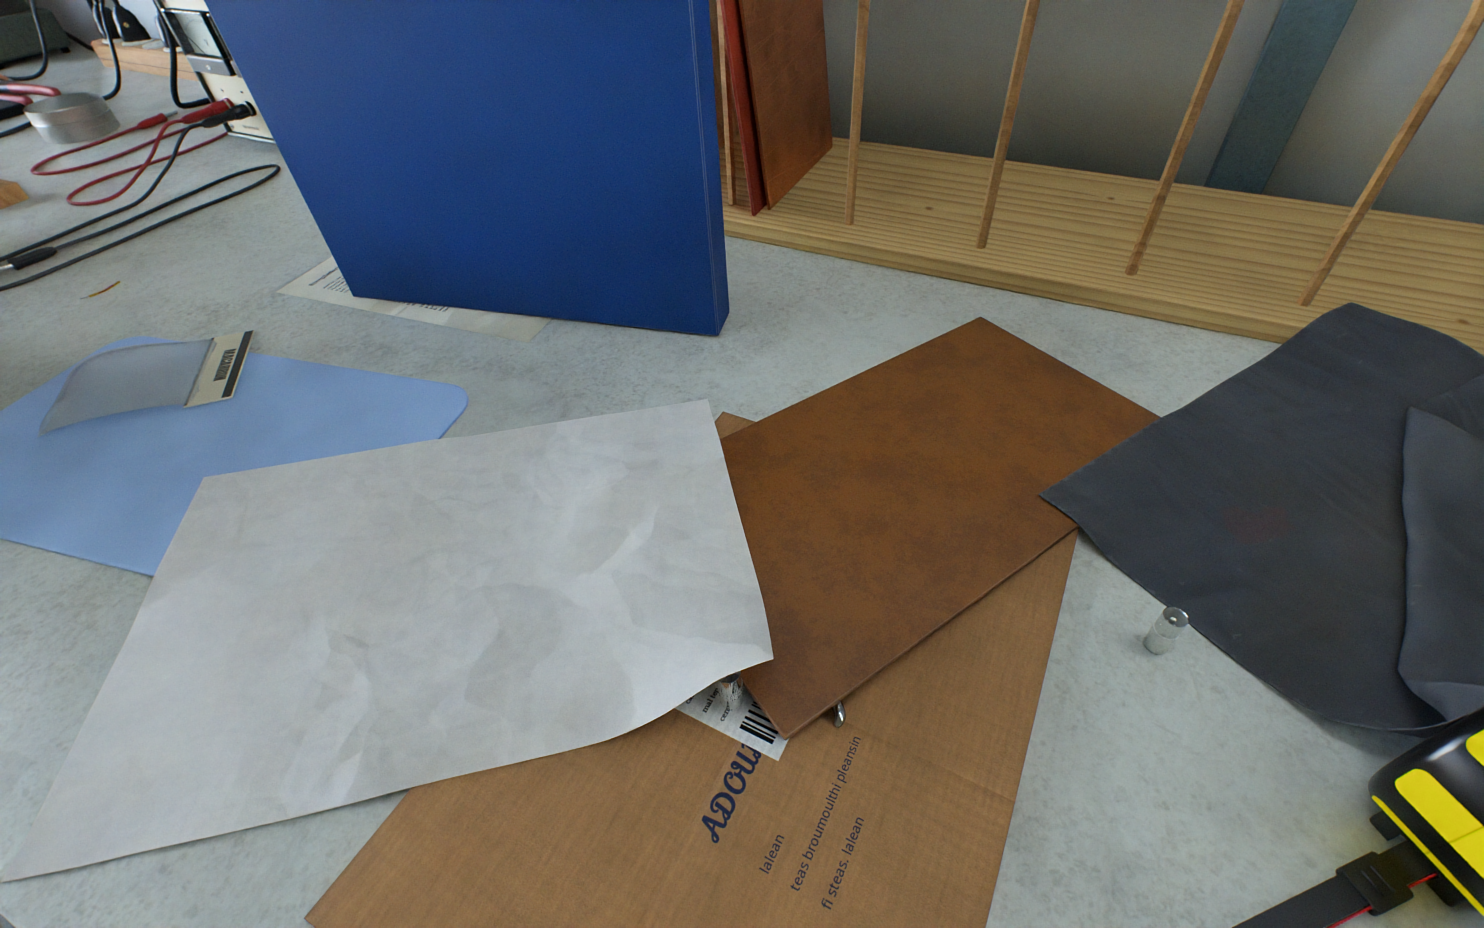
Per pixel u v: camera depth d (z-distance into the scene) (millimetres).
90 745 283
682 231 429
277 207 660
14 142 815
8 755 282
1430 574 309
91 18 1161
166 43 972
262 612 326
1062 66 618
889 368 440
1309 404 410
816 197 601
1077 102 631
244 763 276
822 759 267
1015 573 326
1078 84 622
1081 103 630
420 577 338
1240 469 374
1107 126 633
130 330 511
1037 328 477
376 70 401
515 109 398
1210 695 285
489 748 273
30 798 269
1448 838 211
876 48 674
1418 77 525
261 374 462
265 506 374
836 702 276
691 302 464
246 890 244
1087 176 615
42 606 335
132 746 282
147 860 252
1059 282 491
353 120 427
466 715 284
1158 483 364
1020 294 509
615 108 385
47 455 410
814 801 256
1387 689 283
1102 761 267
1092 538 338
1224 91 581
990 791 257
